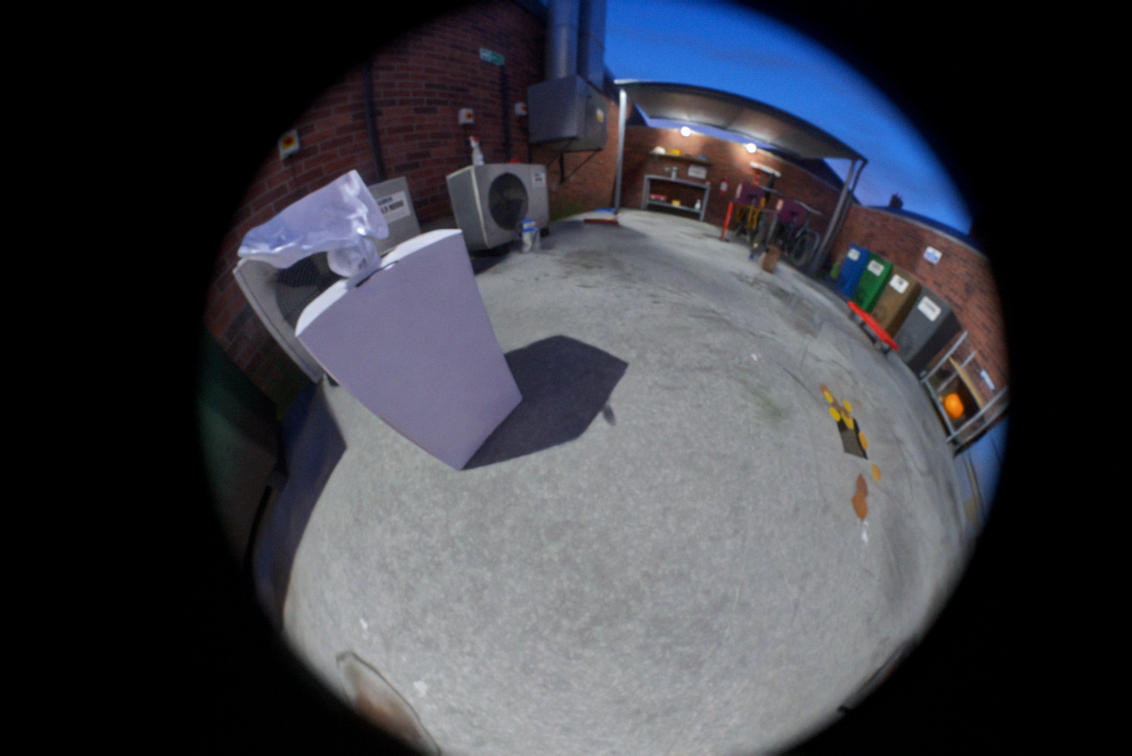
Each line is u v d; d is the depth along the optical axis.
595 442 0.445
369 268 0.137
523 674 0.138
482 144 0.897
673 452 0.433
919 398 0.596
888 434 0.421
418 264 0.168
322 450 0.317
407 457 0.377
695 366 0.603
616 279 0.973
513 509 0.345
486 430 0.417
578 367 0.581
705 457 0.425
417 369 0.225
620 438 0.453
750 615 0.200
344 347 0.122
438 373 0.260
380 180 0.444
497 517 0.331
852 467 0.366
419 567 0.233
